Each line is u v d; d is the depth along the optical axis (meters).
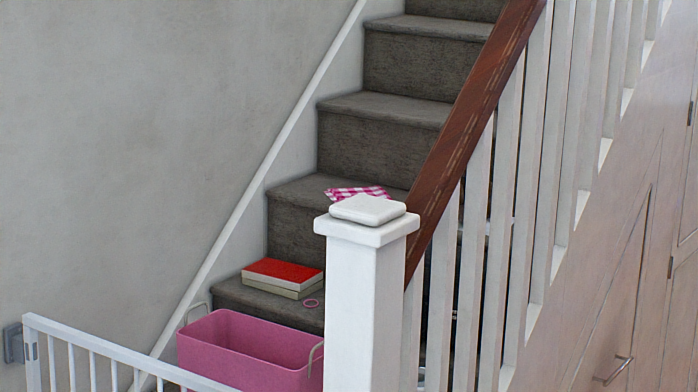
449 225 1.752
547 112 2.087
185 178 2.507
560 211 2.245
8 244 2.095
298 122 2.800
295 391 2.258
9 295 2.122
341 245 1.534
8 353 2.133
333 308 1.570
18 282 2.136
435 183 1.684
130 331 2.447
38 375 2.133
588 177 2.310
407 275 1.628
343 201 1.549
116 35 2.233
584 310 2.433
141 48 2.303
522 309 2.103
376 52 2.977
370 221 1.493
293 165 2.819
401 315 1.605
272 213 2.747
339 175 2.873
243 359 2.310
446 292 1.790
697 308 3.419
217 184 2.613
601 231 2.428
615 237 2.539
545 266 2.170
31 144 2.096
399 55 2.935
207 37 2.478
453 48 2.831
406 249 1.631
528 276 2.096
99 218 2.293
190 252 2.575
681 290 3.193
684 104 2.828
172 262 2.526
